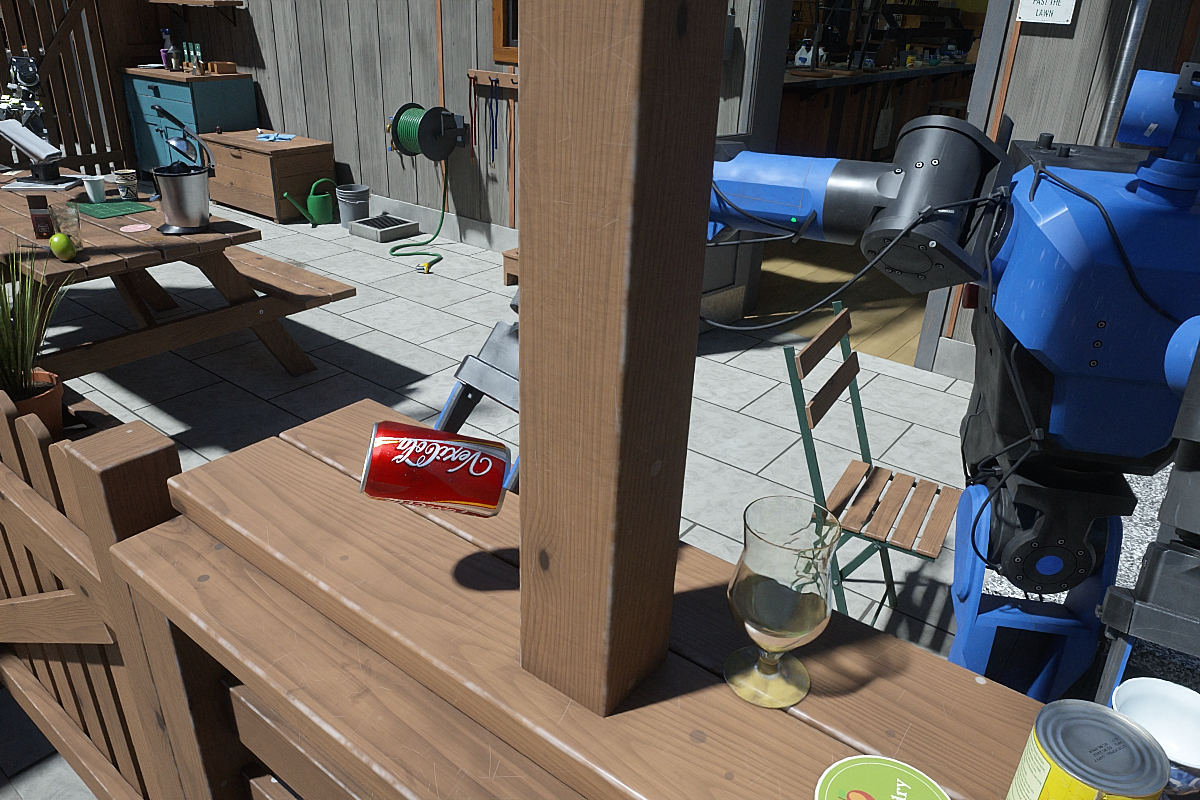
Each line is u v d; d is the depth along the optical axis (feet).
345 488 3.024
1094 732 1.691
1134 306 2.552
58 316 13.823
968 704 2.189
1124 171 2.898
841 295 16.351
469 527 2.834
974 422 3.738
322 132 20.512
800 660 2.318
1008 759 2.028
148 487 3.108
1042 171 2.768
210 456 9.936
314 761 2.929
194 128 20.641
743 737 2.069
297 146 19.327
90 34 21.512
